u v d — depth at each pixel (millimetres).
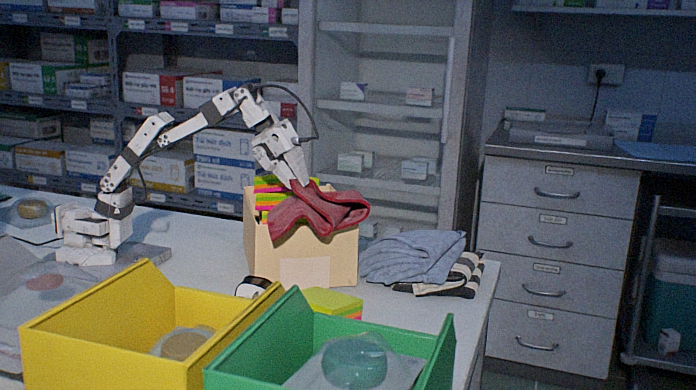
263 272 947
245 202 1076
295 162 933
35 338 569
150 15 2642
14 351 657
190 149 2993
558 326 2280
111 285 685
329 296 873
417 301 949
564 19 2553
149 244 1082
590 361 2273
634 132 2338
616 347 2701
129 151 942
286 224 903
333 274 975
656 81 2501
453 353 686
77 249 1007
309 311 731
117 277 690
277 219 929
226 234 1199
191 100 2684
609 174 2098
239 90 907
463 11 2057
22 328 572
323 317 745
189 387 533
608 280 2183
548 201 2183
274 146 928
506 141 2241
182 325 816
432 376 556
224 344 585
